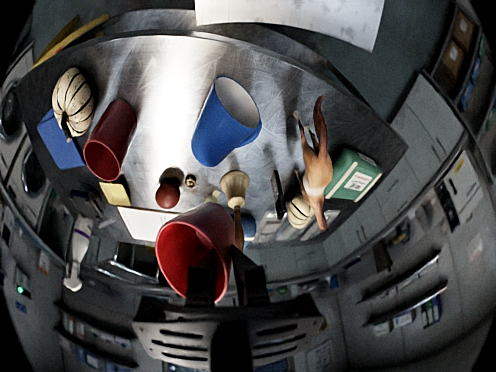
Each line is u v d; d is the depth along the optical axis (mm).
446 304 677
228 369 74
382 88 1199
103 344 1130
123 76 197
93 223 469
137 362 1264
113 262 803
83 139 239
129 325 1470
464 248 599
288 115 322
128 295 1685
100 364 884
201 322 85
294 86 278
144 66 201
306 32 893
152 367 1324
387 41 852
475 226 464
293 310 118
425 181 990
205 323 86
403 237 1405
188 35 195
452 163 679
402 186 1274
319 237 875
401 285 1353
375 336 1510
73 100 134
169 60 208
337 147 403
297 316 101
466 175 493
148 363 1330
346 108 319
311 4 245
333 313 2499
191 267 129
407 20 637
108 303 1474
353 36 289
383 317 1526
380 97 1275
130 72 198
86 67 150
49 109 140
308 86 280
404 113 1202
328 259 2349
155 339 84
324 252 2451
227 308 110
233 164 395
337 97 299
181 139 319
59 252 977
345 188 463
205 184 427
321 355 2022
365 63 1036
